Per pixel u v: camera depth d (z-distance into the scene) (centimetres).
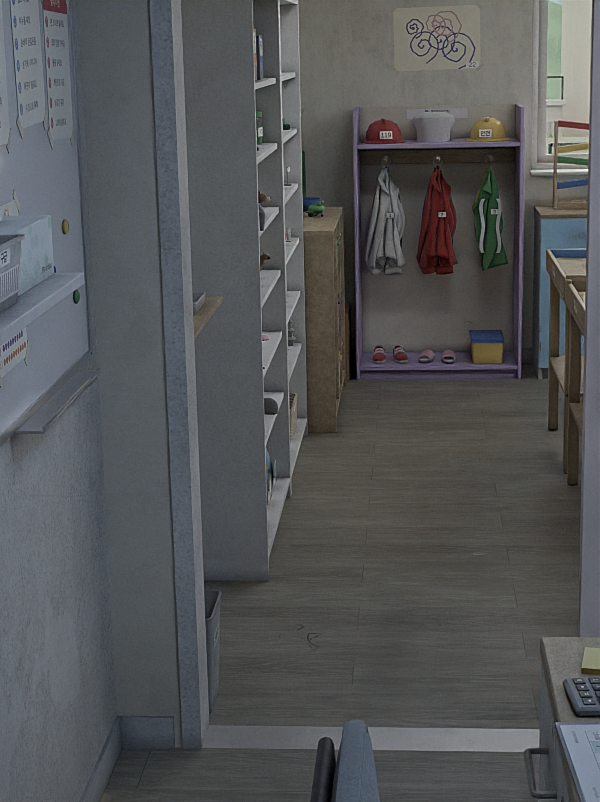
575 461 553.3
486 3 726.4
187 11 426.3
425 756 348.5
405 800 328.5
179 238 326.6
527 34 728.3
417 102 739.7
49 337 286.3
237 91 430.5
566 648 219.9
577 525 510.4
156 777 341.4
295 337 622.1
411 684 387.6
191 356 341.3
